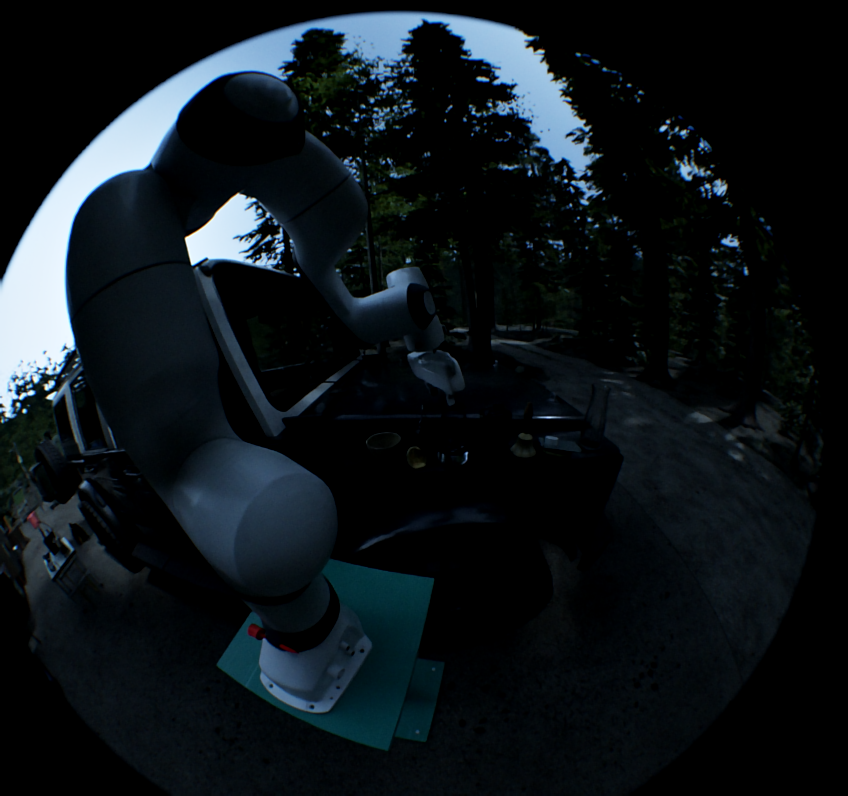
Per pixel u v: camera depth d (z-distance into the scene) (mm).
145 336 86
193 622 1010
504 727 534
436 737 552
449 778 335
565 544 666
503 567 647
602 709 414
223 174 82
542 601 737
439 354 499
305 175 147
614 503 1656
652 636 612
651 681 382
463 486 678
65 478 989
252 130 53
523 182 4111
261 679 243
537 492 682
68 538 1215
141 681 435
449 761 423
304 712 207
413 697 754
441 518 661
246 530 114
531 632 968
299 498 140
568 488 673
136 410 97
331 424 841
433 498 702
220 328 569
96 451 764
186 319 111
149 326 87
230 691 667
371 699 238
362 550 705
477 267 5534
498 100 2032
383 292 399
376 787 306
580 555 1328
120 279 59
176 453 159
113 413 87
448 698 736
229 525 114
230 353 590
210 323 562
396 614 381
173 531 921
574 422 792
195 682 634
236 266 703
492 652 922
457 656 939
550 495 686
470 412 834
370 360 1898
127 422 97
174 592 1184
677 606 660
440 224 4690
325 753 462
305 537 135
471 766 378
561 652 805
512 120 2387
